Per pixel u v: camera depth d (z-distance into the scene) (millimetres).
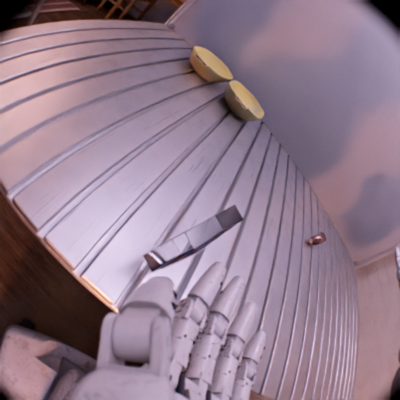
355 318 744
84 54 333
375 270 1036
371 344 741
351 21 465
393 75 508
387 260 1007
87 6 1839
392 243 862
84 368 510
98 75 348
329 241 795
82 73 313
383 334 727
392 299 819
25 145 211
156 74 462
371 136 675
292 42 603
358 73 571
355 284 896
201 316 122
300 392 344
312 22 529
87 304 898
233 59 711
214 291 134
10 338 373
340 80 616
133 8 2352
